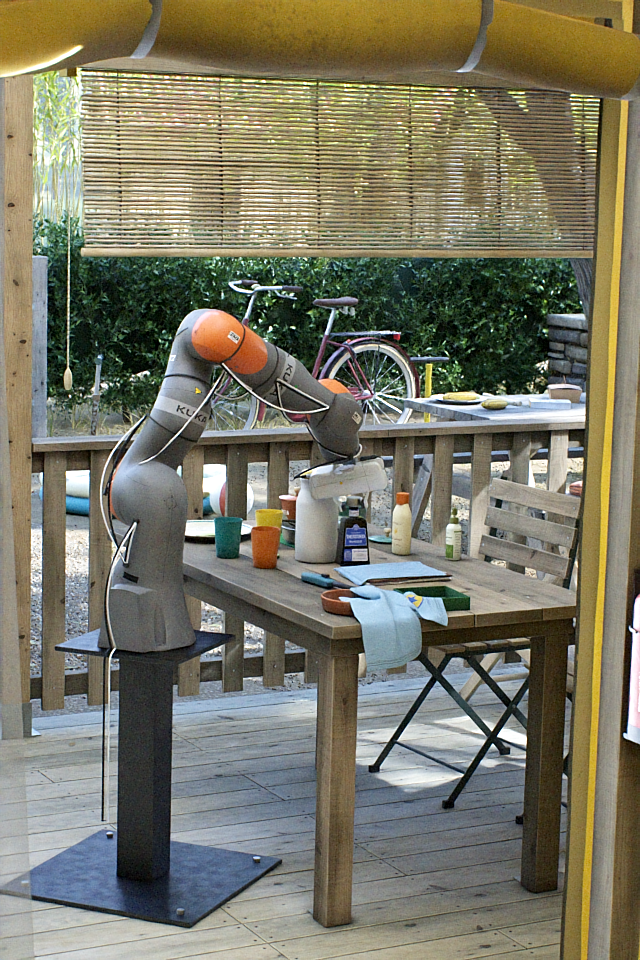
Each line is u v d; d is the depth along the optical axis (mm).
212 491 10553
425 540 10179
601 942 3946
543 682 5203
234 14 3239
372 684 7352
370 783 6183
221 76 6585
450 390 15348
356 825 5800
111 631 5059
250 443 6818
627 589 3822
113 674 6712
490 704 7131
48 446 6452
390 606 4941
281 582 5280
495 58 3502
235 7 3239
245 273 14397
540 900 5241
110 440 6546
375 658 4852
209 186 6588
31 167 6311
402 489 7091
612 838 3898
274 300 14551
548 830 5275
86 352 14070
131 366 14305
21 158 6292
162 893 5180
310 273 14624
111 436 6633
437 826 5802
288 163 6726
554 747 5245
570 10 3689
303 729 6750
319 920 5035
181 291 14238
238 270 14597
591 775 3976
